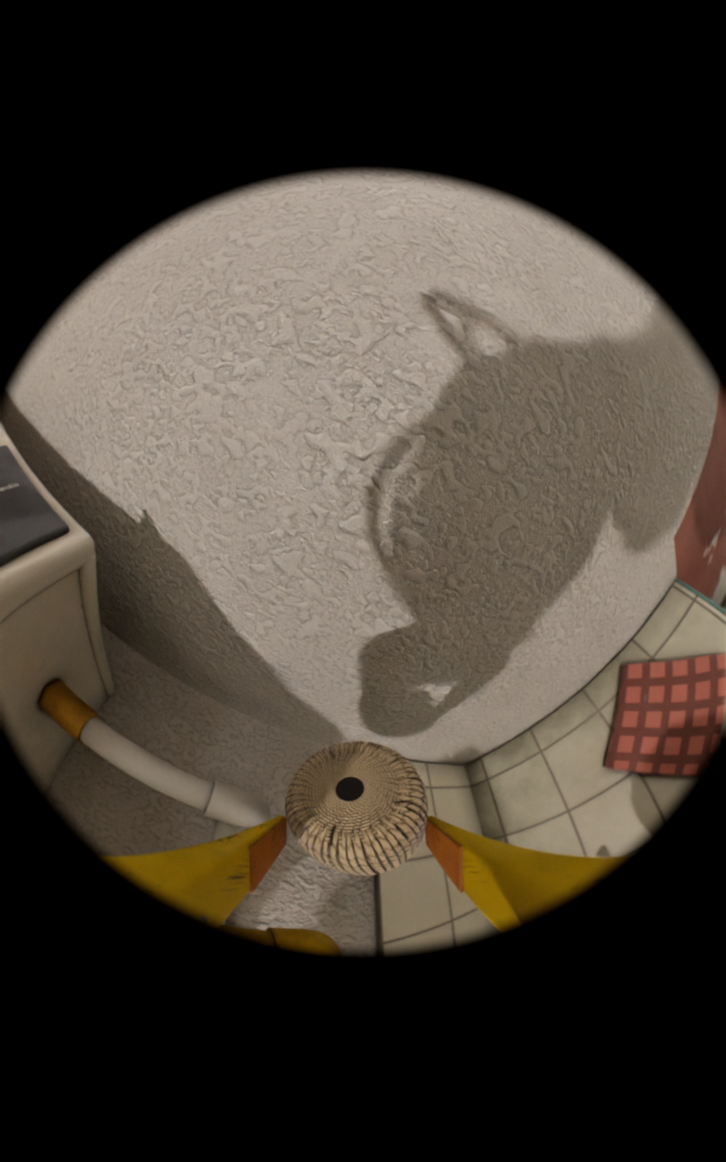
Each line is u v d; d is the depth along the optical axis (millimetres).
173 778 78
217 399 105
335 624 171
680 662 119
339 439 119
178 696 195
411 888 104
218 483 126
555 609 174
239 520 137
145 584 156
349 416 114
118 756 64
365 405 112
